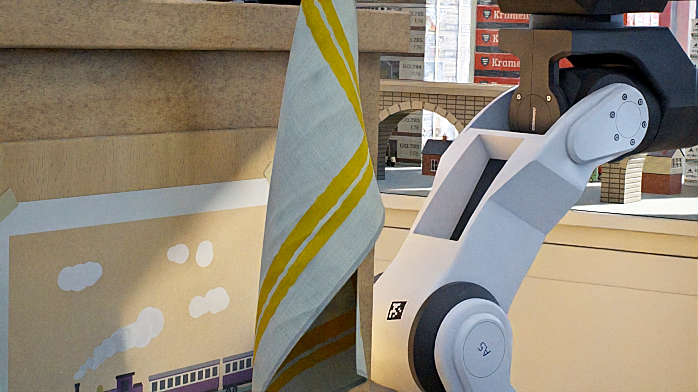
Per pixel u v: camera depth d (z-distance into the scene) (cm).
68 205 140.2
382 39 175.1
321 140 148.3
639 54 206.1
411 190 295.4
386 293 195.3
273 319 149.6
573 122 197.8
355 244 148.3
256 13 155.8
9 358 135.6
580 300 272.0
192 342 156.2
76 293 141.9
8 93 134.4
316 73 148.8
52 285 139.3
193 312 156.0
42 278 138.2
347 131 149.0
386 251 291.8
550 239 274.6
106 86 144.4
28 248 136.5
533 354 277.3
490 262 195.7
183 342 155.0
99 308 144.6
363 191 149.3
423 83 300.9
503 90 292.3
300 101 149.0
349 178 148.6
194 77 154.8
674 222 260.6
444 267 192.6
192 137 153.9
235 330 161.9
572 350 273.4
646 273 265.7
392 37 176.7
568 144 197.1
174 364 154.1
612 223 266.3
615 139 201.2
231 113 160.1
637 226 264.0
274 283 149.6
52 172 138.3
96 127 143.8
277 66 165.9
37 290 137.8
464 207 204.9
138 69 147.9
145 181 148.7
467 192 204.9
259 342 151.2
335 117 148.6
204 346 157.8
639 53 206.1
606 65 217.6
